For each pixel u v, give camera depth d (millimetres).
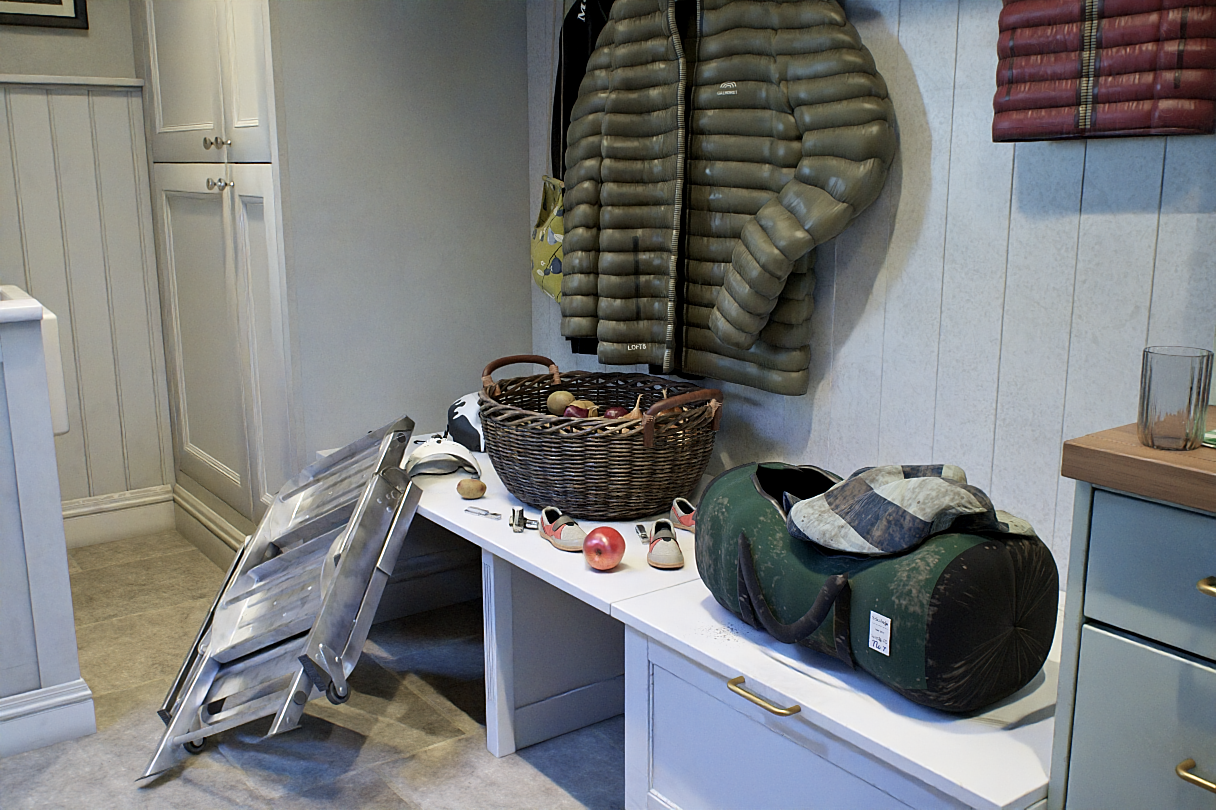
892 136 2038
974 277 1987
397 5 2794
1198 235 1667
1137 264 1747
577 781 2260
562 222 2763
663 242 2496
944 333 2053
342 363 2871
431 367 3020
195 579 3356
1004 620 1460
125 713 2546
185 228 3396
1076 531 1264
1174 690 1196
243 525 3270
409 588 3073
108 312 3588
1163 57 1593
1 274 3395
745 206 2314
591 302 2598
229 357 3217
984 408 2005
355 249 2839
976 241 1974
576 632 2427
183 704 2342
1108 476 1192
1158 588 1195
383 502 2352
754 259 2178
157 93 3429
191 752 2365
